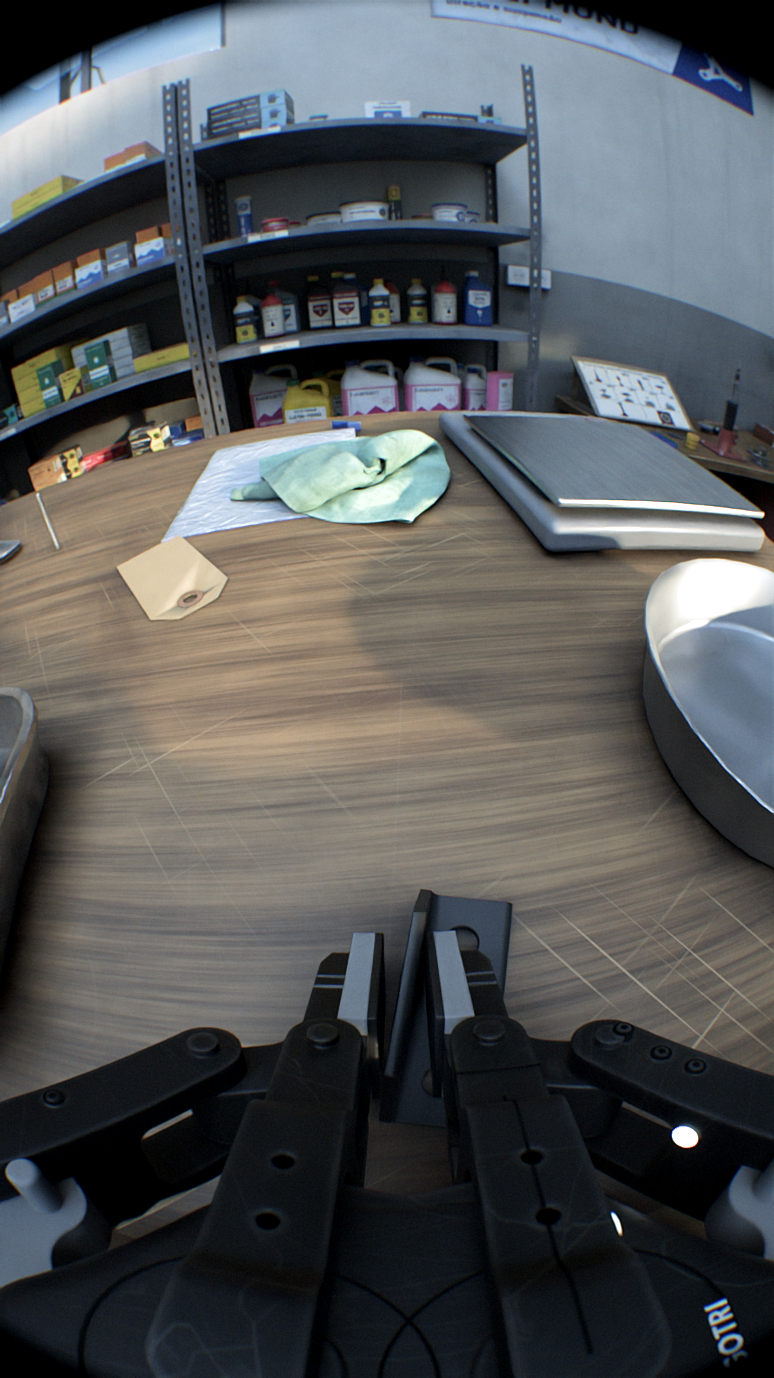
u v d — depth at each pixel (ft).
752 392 5.019
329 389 4.818
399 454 0.928
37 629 0.747
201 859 0.456
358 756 0.533
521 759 0.521
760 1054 0.275
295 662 0.635
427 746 0.538
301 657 0.641
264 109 1.536
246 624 0.695
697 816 0.456
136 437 4.232
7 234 1.715
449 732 0.549
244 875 0.445
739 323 4.125
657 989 0.345
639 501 0.721
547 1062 0.200
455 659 0.626
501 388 4.389
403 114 1.777
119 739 0.562
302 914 0.419
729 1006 0.317
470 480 1.010
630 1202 0.210
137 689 0.619
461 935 0.401
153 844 0.466
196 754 0.543
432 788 0.503
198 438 4.408
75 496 1.237
